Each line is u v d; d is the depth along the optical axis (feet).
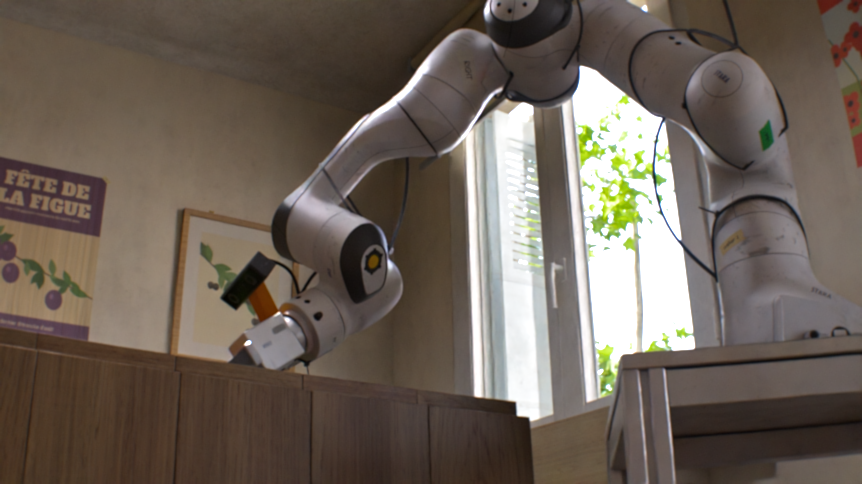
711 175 3.730
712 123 3.368
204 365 3.018
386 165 12.085
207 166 10.705
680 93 3.534
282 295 10.587
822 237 5.924
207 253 10.283
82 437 2.635
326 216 4.063
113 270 9.648
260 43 11.032
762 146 3.486
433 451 3.249
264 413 2.977
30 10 10.132
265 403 2.993
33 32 10.116
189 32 10.775
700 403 2.636
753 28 6.846
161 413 2.795
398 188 11.873
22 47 9.979
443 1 10.364
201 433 2.837
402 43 11.105
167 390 2.835
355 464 3.072
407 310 10.994
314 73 11.663
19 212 9.310
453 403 3.472
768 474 5.916
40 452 2.551
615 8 3.966
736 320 3.248
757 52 6.767
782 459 3.653
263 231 10.762
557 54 4.090
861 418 3.574
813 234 5.997
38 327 8.986
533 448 5.427
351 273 3.967
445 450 3.276
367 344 10.958
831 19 6.162
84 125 10.061
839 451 3.578
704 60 3.434
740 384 2.640
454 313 10.016
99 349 2.850
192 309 9.947
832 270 5.800
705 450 3.670
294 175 11.290
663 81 3.684
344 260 3.943
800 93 6.319
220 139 10.927
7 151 9.471
